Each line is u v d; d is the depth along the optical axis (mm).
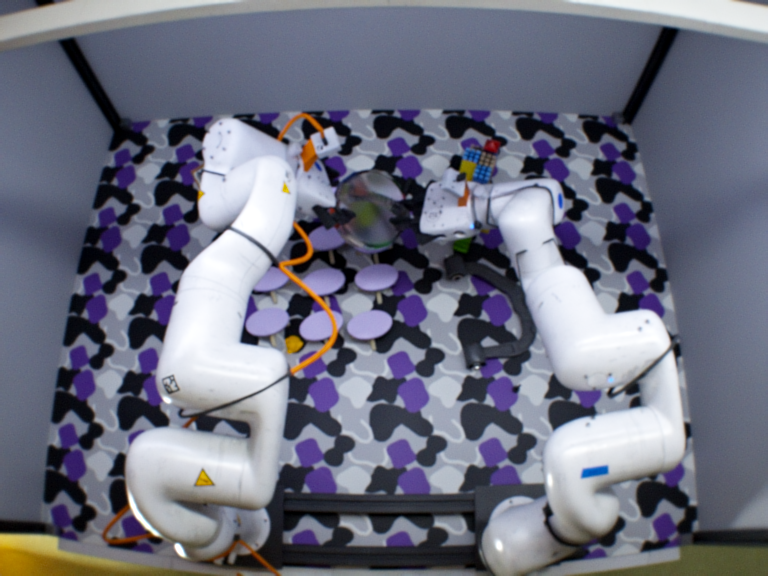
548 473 578
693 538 1053
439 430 1199
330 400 1232
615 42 1256
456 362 1257
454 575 1077
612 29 1217
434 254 1364
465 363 1256
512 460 1166
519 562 676
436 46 1316
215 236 1402
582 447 568
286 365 607
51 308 1250
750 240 946
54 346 1259
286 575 1085
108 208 1450
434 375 1247
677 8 386
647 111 1393
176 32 1252
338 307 1318
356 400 1230
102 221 1434
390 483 1157
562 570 1068
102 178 1492
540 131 1505
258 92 1473
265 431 577
